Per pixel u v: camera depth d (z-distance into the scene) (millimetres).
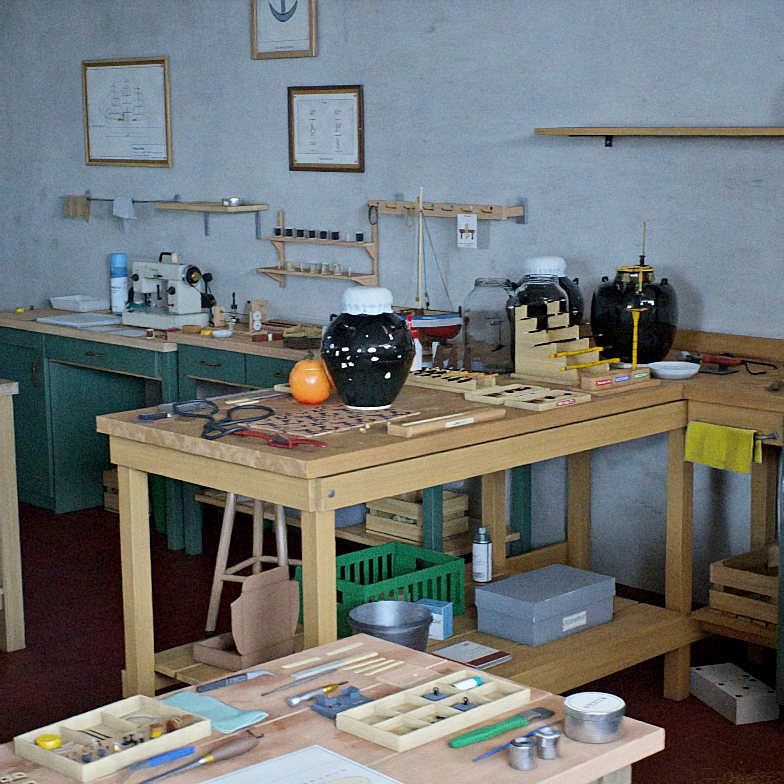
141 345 5883
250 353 5442
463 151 5321
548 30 5005
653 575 4979
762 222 4547
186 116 6341
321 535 3401
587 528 5085
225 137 6186
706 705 4342
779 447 4599
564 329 4379
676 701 4374
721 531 4778
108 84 6669
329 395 4092
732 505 4738
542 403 3921
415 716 2114
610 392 4052
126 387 6667
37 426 6493
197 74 6259
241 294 6236
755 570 4613
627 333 4387
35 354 6437
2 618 4834
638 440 4955
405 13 5430
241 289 6232
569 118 4990
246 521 6355
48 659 4774
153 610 5232
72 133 6913
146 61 6467
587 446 3952
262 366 5424
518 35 5093
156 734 2037
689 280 4747
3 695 4483
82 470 6563
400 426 3564
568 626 4144
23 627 4864
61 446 6482
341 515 5346
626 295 4379
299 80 5847
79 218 6955
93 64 6727
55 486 6484
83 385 6521
